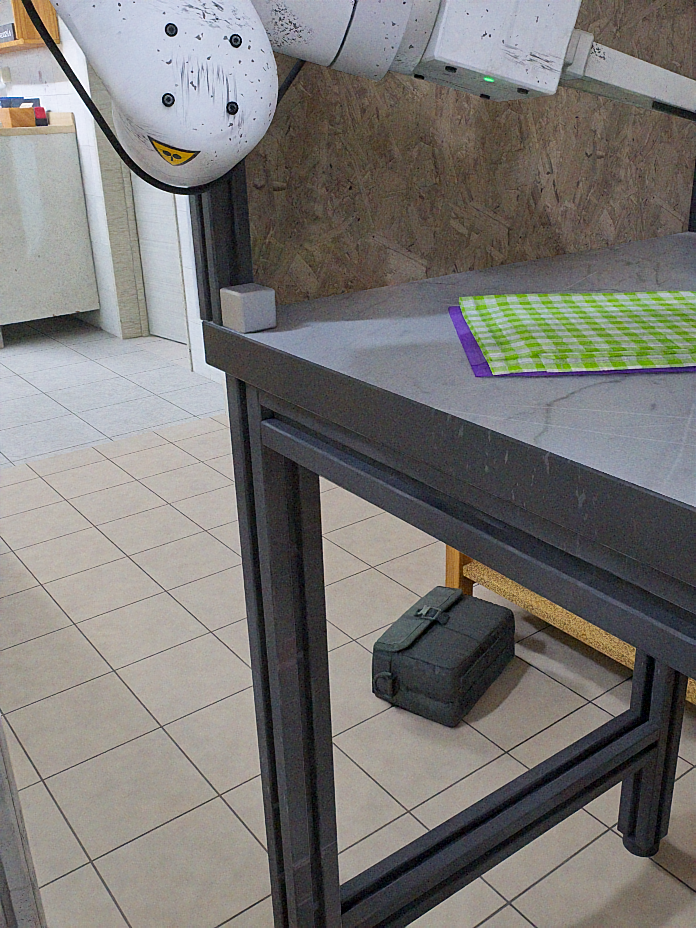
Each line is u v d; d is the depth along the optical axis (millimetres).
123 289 3830
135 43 369
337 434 544
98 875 1201
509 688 1547
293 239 664
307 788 778
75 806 1320
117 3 364
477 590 1853
